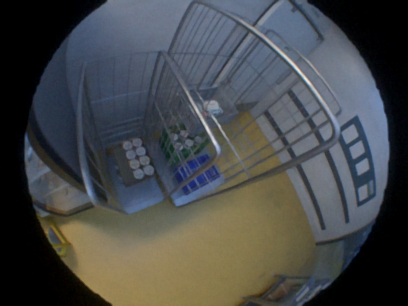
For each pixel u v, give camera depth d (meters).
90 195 0.290
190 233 1.579
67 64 0.449
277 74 1.921
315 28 0.936
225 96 1.221
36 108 0.144
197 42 0.962
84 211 1.154
